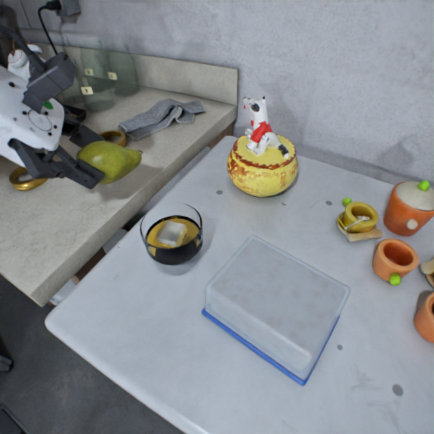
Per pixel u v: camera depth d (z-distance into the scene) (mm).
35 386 1033
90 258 430
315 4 484
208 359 320
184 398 292
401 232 429
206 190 524
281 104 653
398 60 477
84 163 330
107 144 362
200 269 406
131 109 703
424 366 305
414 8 417
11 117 262
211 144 752
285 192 517
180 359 321
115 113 691
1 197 481
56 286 385
